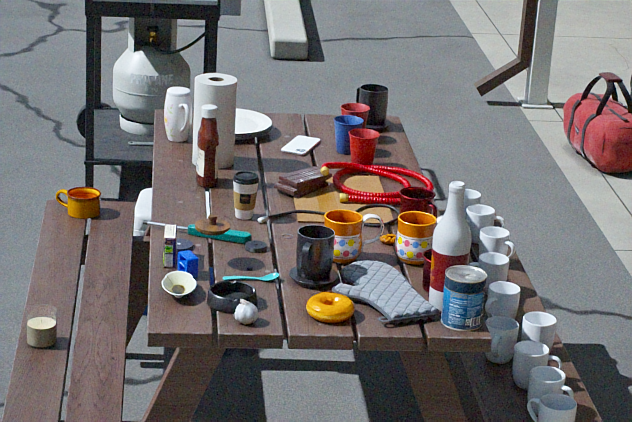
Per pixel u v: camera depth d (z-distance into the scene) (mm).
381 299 3437
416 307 3408
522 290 4320
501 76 7317
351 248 3653
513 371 3780
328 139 4506
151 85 6103
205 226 3594
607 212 6142
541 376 3690
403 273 3695
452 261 3410
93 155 5901
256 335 3308
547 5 7201
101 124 6304
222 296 3457
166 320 3343
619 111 6601
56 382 3680
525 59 7296
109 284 4207
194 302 3434
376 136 4297
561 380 3621
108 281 4224
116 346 3869
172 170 4197
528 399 3660
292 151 4368
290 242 3780
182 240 3732
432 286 3456
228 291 3483
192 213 3919
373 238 3832
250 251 3710
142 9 5708
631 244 5846
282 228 3860
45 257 4350
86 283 4205
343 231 3636
